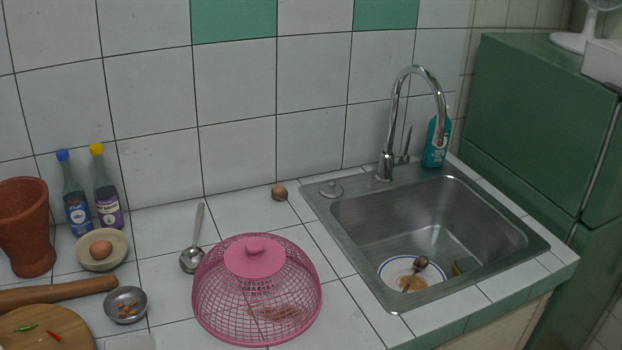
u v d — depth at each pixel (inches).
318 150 48.59
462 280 36.09
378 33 44.43
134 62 36.27
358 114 48.39
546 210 43.28
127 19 34.26
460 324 33.21
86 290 32.28
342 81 45.55
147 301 31.56
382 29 44.39
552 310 43.77
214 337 30.67
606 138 35.53
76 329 27.94
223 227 41.65
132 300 32.60
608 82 34.29
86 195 40.17
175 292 34.23
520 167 46.04
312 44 42.20
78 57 33.99
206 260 35.67
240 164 45.53
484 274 36.58
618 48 34.38
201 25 37.13
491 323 37.02
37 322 27.96
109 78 35.99
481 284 35.78
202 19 36.90
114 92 36.76
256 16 38.69
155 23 35.41
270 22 39.49
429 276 45.65
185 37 37.07
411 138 53.22
